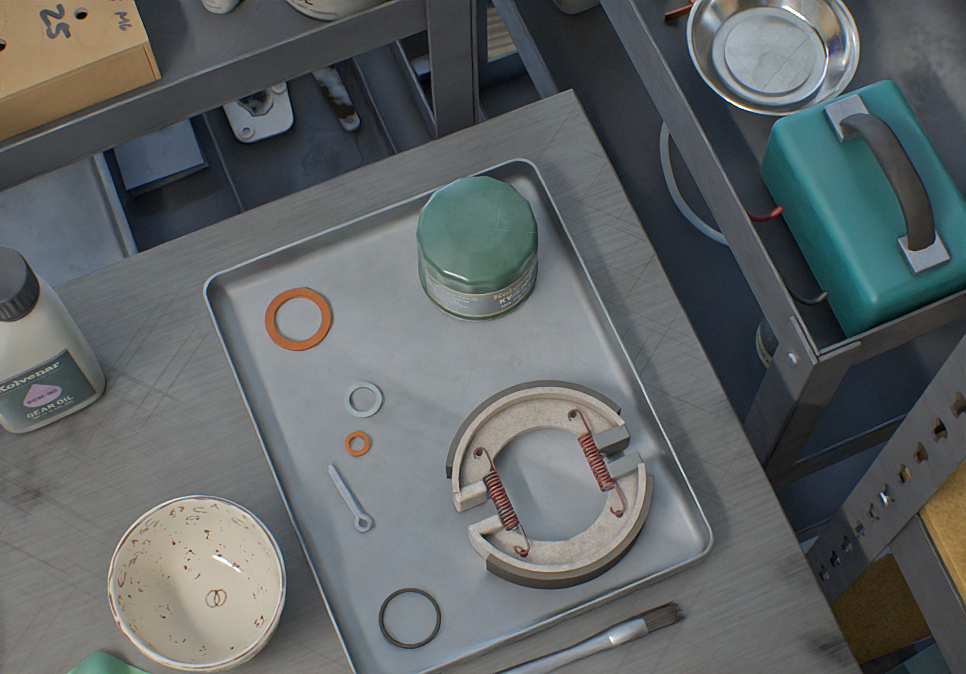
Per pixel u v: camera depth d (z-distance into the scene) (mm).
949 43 1076
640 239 959
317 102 1359
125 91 1002
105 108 955
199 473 908
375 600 881
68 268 1307
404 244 955
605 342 933
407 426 916
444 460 909
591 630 878
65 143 966
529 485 905
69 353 852
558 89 1367
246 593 879
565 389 896
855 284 940
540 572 861
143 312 941
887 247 941
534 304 942
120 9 972
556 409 902
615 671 870
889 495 891
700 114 1055
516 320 939
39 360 839
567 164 976
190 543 879
